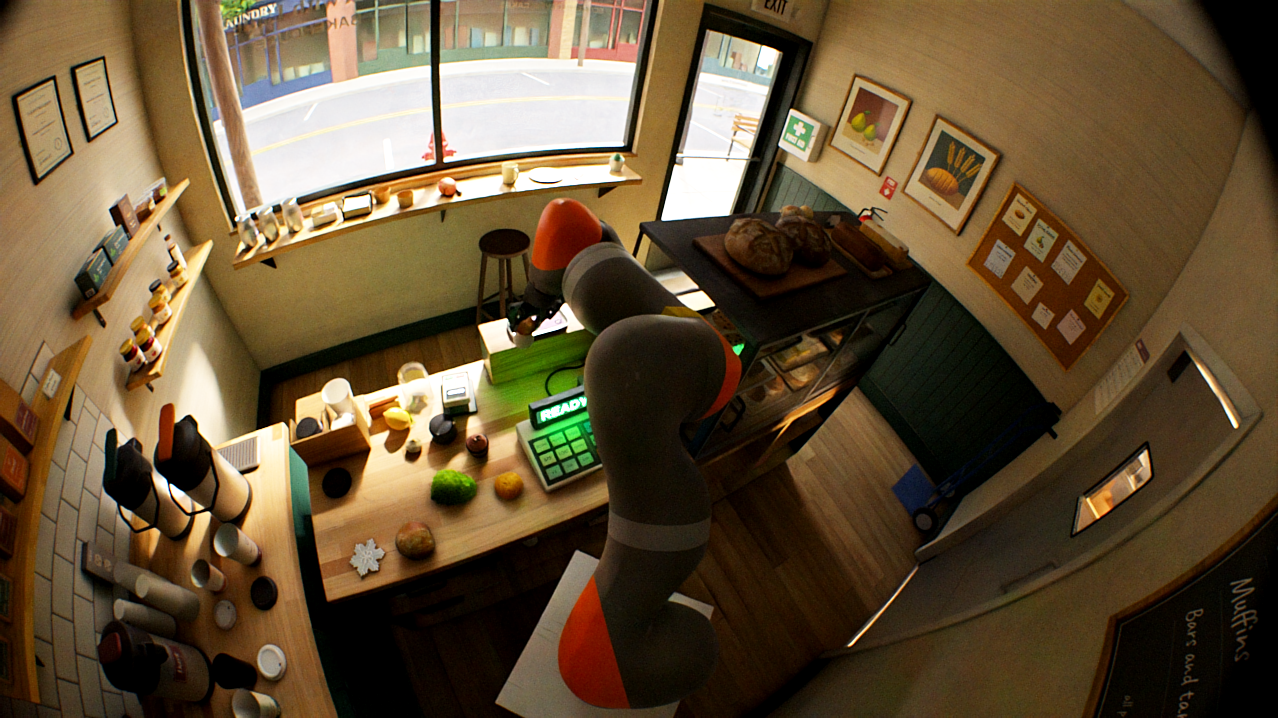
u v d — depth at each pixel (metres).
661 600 0.458
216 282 1.489
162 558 0.643
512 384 1.259
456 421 1.144
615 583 0.467
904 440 2.505
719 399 0.494
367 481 0.977
